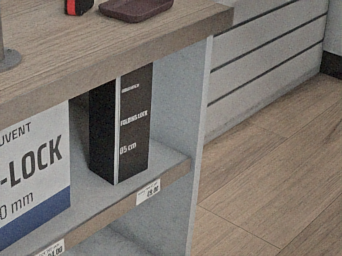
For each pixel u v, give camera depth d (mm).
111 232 1287
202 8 878
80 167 1033
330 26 1997
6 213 845
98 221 928
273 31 1768
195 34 840
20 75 710
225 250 1369
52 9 894
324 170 1607
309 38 1958
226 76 1679
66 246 898
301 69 2002
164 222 1160
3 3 927
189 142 1032
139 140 975
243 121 1841
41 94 687
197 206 1508
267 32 1745
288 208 1480
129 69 773
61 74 708
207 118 1696
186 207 1099
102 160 984
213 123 1729
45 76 705
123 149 961
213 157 1685
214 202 1517
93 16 862
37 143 836
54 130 851
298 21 1857
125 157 972
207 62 944
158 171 1013
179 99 1011
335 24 1979
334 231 1397
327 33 2017
